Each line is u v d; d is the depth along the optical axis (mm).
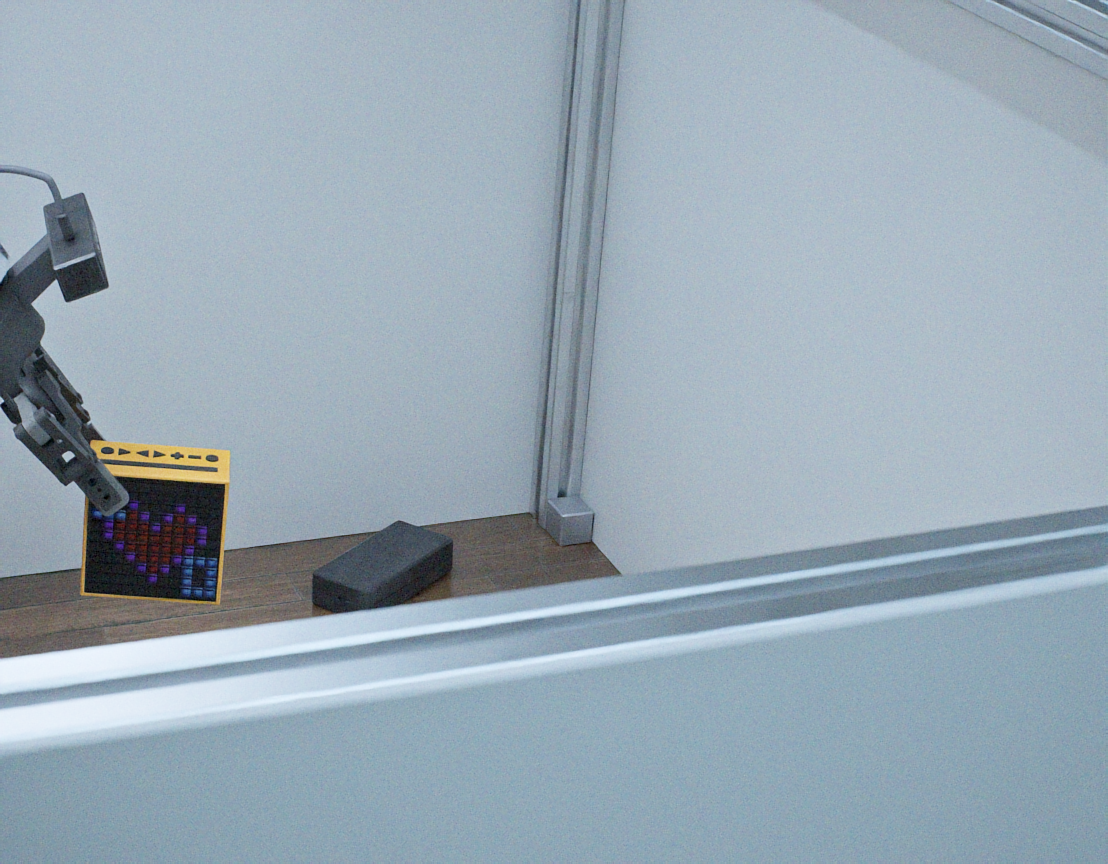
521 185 2209
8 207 2000
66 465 1455
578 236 2213
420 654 618
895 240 1727
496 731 617
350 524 2292
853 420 1815
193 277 2105
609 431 2261
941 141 1653
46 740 562
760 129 1907
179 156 2048
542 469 2328
